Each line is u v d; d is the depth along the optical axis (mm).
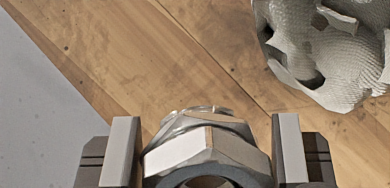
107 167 218
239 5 336
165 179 217
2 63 1310
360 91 303
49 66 1292
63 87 1284
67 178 1269
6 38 1312
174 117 232
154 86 340
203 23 338
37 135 1286
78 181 220
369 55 293
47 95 1288
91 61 347
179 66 339
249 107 331
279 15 296
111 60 345
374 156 319
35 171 1281
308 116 326
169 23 342
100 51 347
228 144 221
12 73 1305
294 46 300
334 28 294
